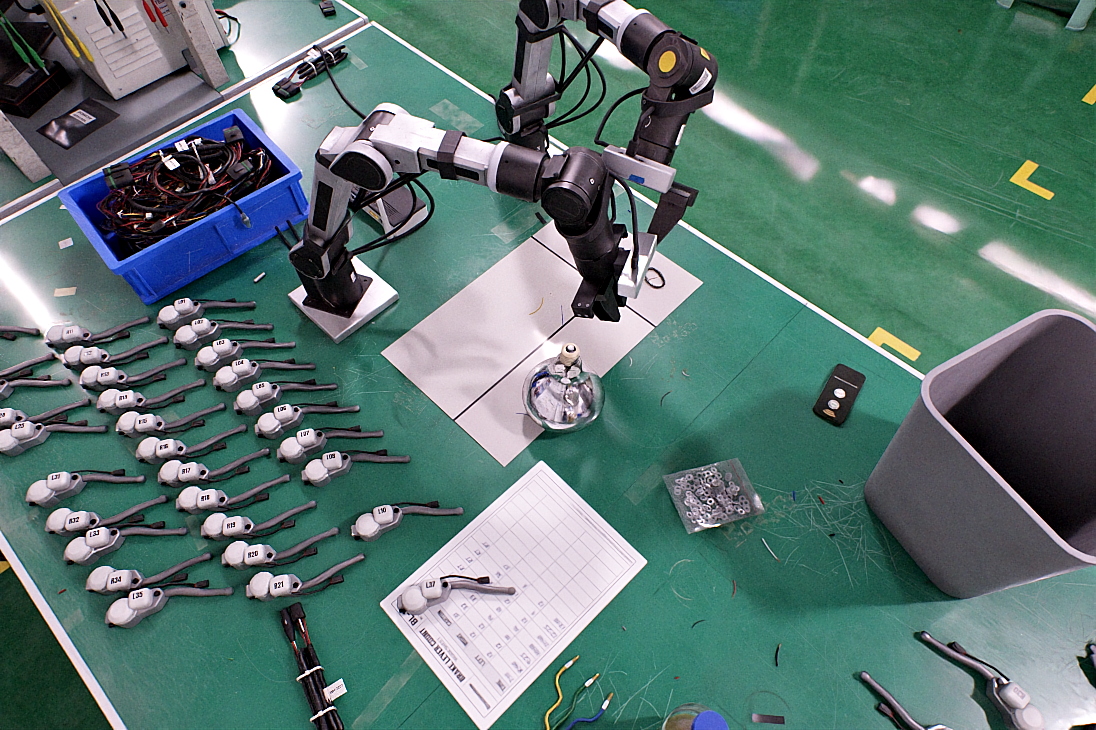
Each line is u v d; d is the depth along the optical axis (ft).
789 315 3.890
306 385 3.636
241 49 5.232
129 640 3.028
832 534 3.223
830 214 7.840
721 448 3.467
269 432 3.462
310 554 3.193
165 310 3.821
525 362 3.741
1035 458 3.137
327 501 3.347
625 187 2.693
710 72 2.793
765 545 3.208
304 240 3.329
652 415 3.569
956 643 2.959
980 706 2.854
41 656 5.489
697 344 3.795
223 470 3.385
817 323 3.859
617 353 3.764
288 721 2.853
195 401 3.647
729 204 7.944
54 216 4.352
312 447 3.428
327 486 3.387
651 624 3.031
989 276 7.345
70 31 4.093
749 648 2.976
